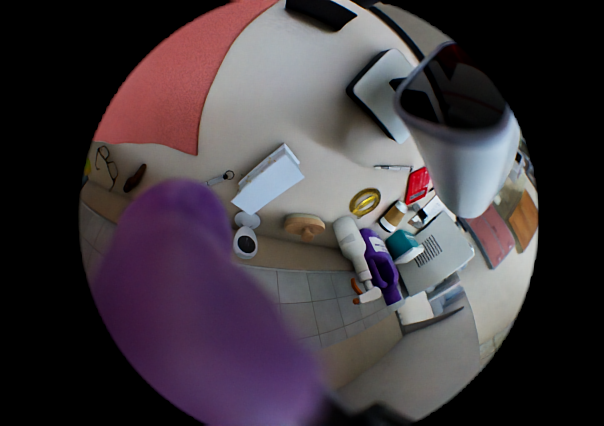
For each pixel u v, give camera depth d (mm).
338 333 303
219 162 211
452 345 97
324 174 281
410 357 180
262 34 58
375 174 301
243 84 123
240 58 85
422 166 296
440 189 105
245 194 196
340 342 290
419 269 584
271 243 398
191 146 164
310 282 389
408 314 524
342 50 95
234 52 72
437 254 513
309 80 138
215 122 155
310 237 328
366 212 399
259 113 167
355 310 391
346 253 343
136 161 117
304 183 290
